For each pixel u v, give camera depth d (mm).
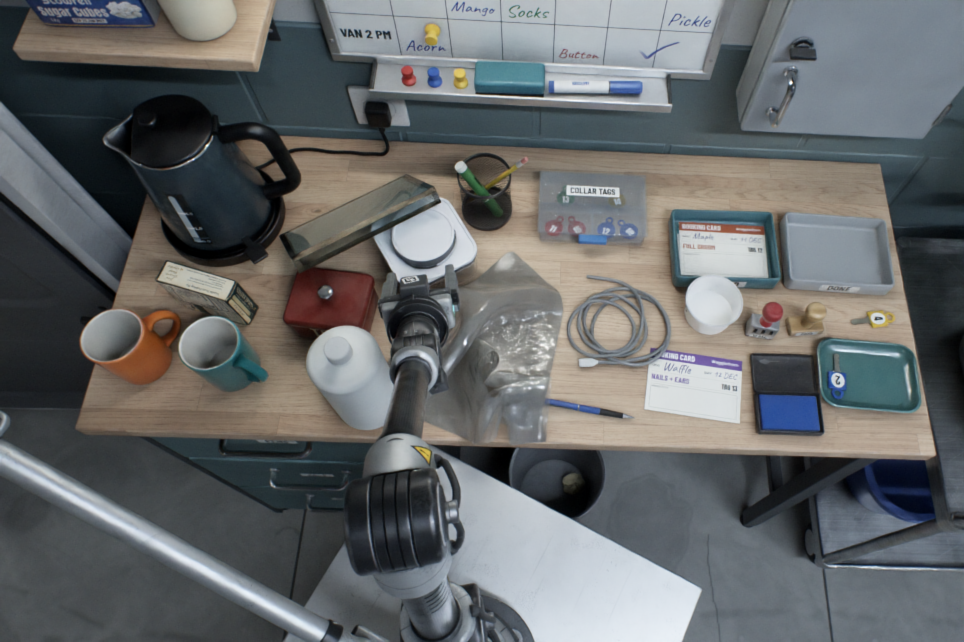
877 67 974
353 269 1142
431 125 1218
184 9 836
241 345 987
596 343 1100
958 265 1402
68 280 1210
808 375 1105
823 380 1098
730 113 1178
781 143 1245
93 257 1169
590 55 1049
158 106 979
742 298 1104
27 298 1294
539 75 1037
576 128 1219
